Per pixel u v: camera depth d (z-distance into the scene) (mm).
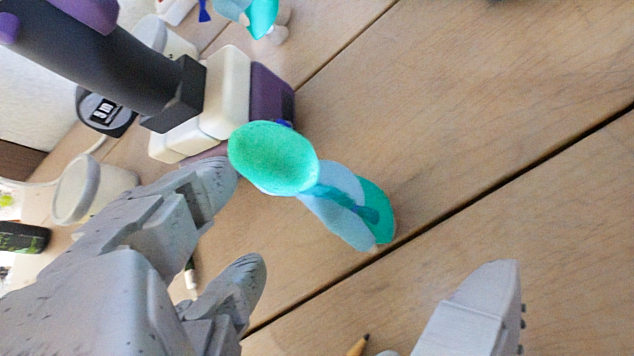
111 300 68
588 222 150
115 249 97
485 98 192
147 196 125
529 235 161
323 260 221
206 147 239
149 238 107
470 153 188
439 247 182
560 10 183
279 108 252
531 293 154
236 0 274
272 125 125
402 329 181
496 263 100
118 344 60
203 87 227
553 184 161
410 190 201
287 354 216
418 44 229
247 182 286
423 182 198
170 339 74
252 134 120
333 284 219
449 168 192
